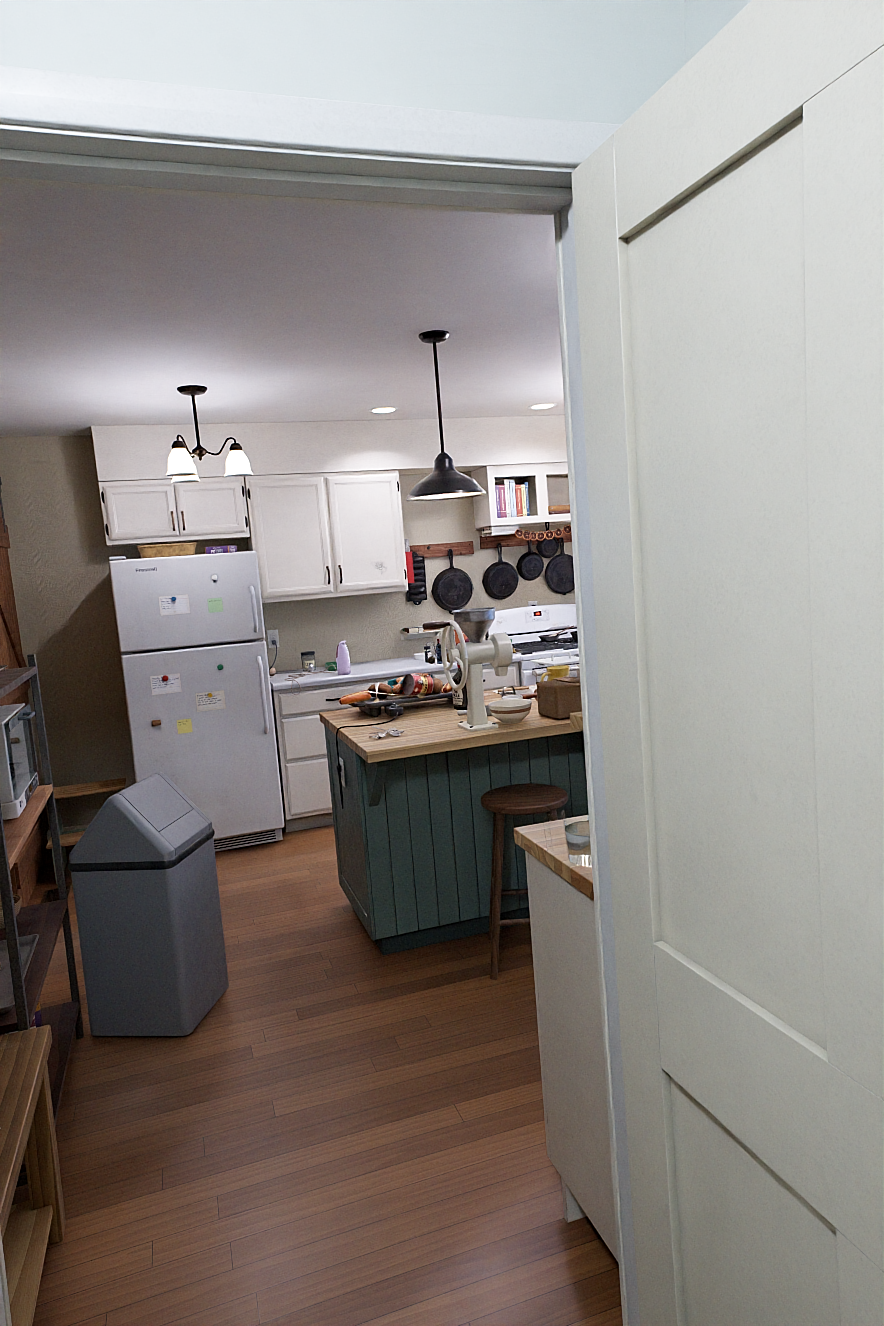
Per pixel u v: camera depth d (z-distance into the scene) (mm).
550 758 3556
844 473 783
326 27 1053
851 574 788
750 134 848
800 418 843
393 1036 2849
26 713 2692
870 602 772
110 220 2170
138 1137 2453
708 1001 1076
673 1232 1231
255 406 4625
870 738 789
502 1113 2419
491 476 5613
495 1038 2789
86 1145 2440
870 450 754
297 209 2180
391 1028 2898
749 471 917
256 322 3107
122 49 988
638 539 1121
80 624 5207
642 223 1032
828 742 837
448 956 3384
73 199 2043
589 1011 1767
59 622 5170
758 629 931
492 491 5624
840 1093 881
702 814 1064
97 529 5190
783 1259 1024
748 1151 1060
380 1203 2123
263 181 1093
